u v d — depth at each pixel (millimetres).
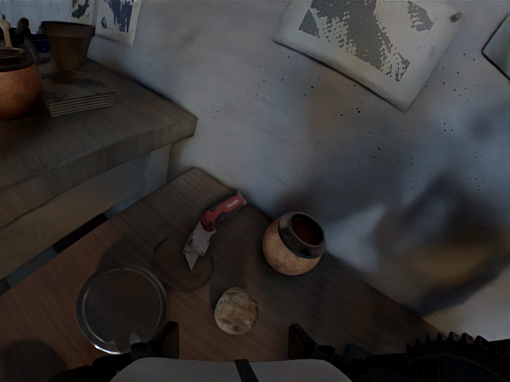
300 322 232
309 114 268
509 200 169
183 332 175
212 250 267
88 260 180
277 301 246
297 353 106
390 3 149
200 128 362
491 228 196
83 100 206
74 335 123
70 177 163
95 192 252
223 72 290
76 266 168
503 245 192
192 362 69
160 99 327
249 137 328
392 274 322
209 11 244
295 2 194
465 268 242
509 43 104
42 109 180
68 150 159
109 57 378
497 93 134
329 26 194
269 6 211
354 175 279
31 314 112
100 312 119
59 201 195
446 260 256
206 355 166
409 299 327
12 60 107
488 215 193
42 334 107
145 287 153
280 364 70
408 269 301
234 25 243
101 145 186
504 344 73
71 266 165
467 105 160
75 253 177
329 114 255
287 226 244
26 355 89
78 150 166
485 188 184
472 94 152
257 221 344
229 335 191
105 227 219
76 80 227
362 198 289
